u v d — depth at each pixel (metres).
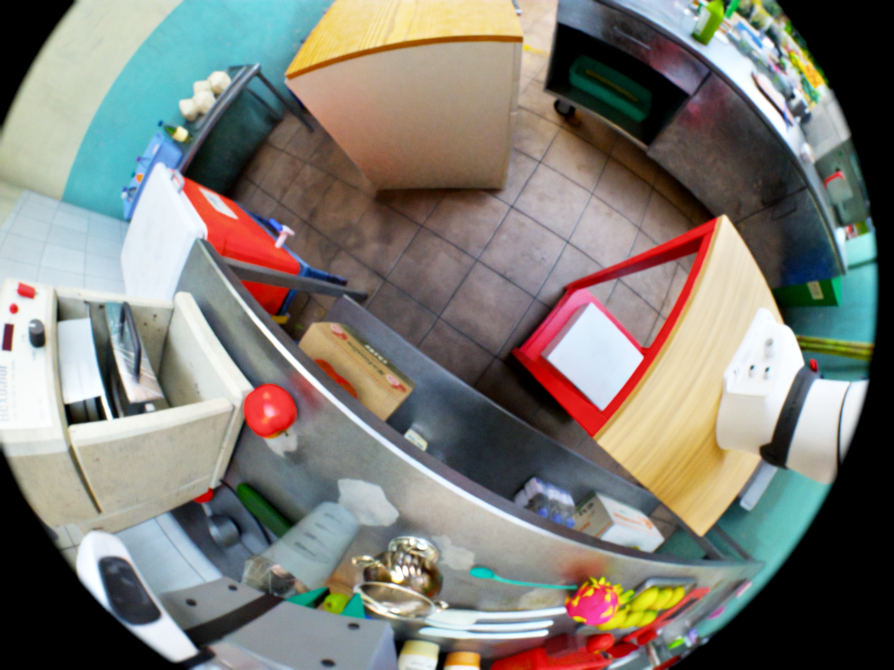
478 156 0.880
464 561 0.215
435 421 0.848
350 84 0.549
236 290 0.335
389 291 1.172
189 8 0.383
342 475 0.262
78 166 0.372
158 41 0.392
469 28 0.380
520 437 0.780
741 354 0.162
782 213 0.297
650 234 0.946
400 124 0.732
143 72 0.452
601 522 0.505
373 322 0.934
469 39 0.390
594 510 0.583
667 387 0.200
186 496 0.195
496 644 0.150
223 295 0.332
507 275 1.075
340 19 0.485
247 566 0.109
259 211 1.416
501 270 1.083
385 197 1.231
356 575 0.236
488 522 0.220
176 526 0.205
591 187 1.033
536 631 0.145
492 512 0.222
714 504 0.127
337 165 1.323
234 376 0.270
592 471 0.696
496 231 1.105
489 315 1.073
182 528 0.208
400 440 0.276
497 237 1.102
